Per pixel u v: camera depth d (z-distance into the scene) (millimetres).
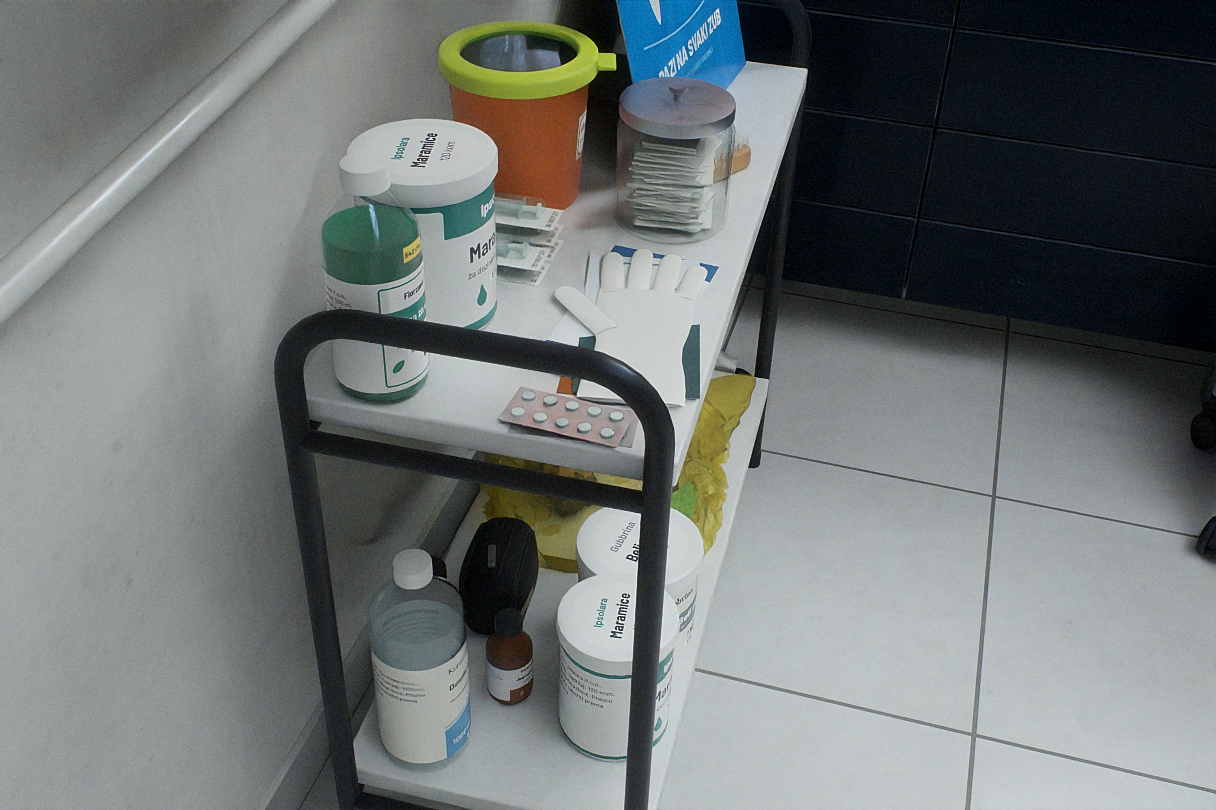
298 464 1044
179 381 1060
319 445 1030
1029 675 1645
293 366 987
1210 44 1751
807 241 2084
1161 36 1762
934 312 2305
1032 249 1987
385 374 1004
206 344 1090
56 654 966
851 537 1837
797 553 1808
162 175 982
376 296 962
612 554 1374
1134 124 1839
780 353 2191
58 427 917
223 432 1147
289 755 1417
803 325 2260
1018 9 1793
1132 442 2027
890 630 1698
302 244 1224
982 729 1575
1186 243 1916
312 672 1443
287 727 1405
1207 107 1798
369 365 998
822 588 1756
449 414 1018
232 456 1171
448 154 1038
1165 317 1990
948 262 2038
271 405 1226
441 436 1020
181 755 1184
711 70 1470
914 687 1623
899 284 2083
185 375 1067
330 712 1222
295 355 978
